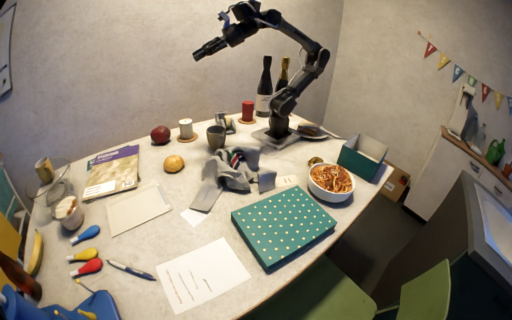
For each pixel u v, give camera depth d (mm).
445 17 738
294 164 660
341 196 485
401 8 1066
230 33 470
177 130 808
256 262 355
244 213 429
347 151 634
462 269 257
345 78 1950
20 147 417
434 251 468
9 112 272
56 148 657
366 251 1135
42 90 450
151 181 517
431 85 1189
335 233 427
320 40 1637
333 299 514
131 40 730
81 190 426
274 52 1404
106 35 609
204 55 477
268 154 699
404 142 1622
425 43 1060
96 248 296
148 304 239
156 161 602
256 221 413
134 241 345
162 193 479
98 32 563
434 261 417
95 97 746
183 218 426
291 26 536
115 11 560
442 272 261
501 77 475
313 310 483
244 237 391
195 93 1188
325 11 1454
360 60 1712
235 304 276
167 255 337
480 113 820
